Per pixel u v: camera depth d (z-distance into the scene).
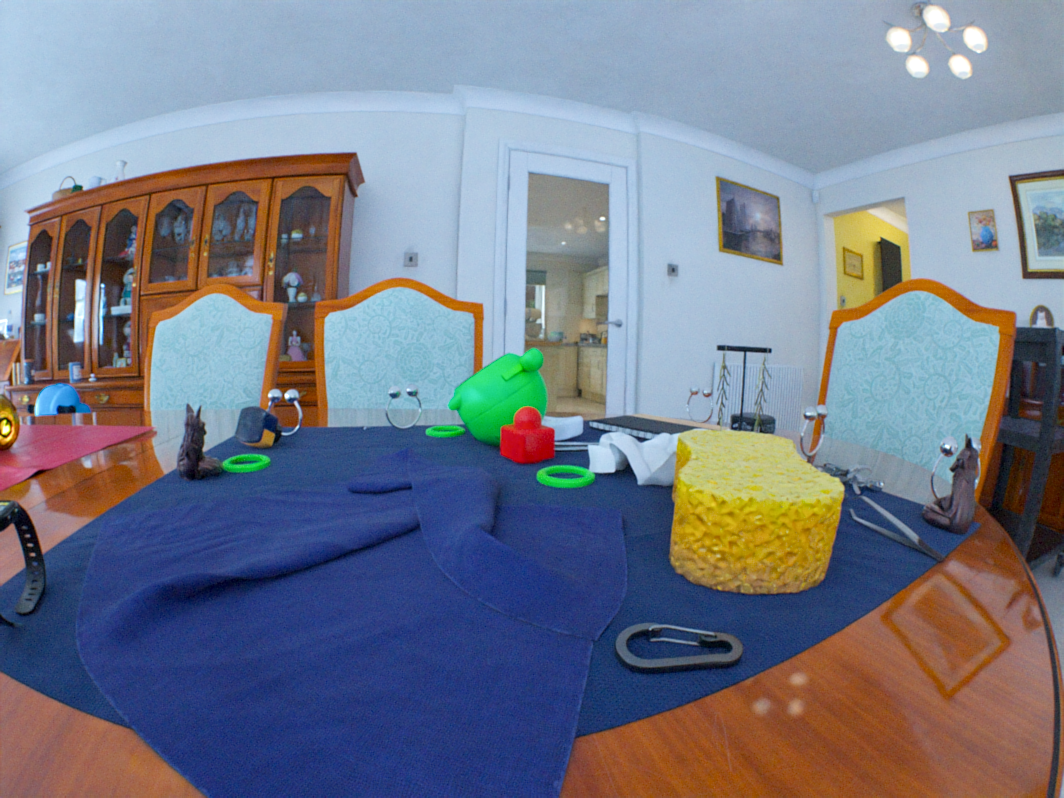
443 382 1.028
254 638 0.146
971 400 0.467
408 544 0.263
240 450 0.458
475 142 2.359
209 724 0.091
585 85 2.192
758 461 0.267
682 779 0.095
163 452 0.413
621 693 0.139
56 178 1.496
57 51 0.621
